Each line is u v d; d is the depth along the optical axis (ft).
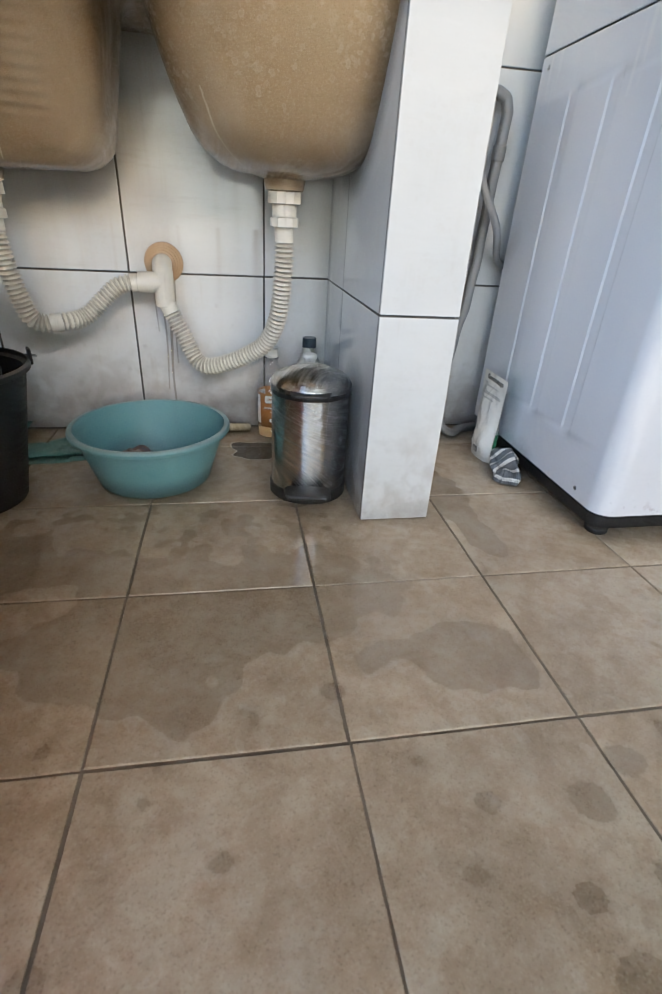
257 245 4.118
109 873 1.565
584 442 3.380
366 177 2.995
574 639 2.567
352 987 1.364
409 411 3.133
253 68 2.431
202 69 2.491
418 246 2.681
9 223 3.790
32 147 2.895
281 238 3.367
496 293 4.605
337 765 1.914
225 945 1.427
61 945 1.411
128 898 1.511
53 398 4.446
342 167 3.010
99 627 2.472
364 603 2.730
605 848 1.703
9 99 2.644
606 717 2.163
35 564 2.869
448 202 2.601
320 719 2.086
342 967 1.398
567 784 1.893
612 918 1.532
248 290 4.272
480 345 4.821
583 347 3.356
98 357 4.341
